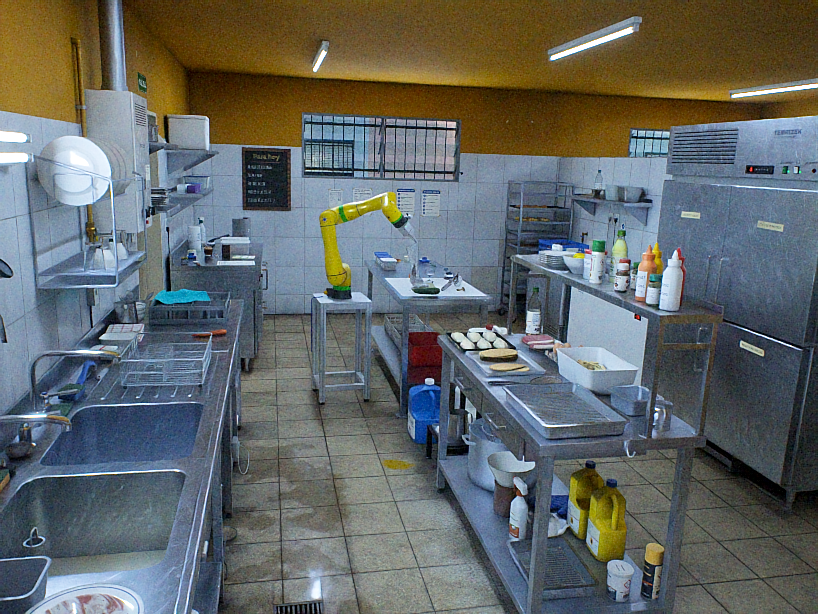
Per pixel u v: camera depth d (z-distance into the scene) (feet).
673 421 7.983
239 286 17.823
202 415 7.757
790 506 11.728
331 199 24.727
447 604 9.029
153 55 15.972
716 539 10.851
